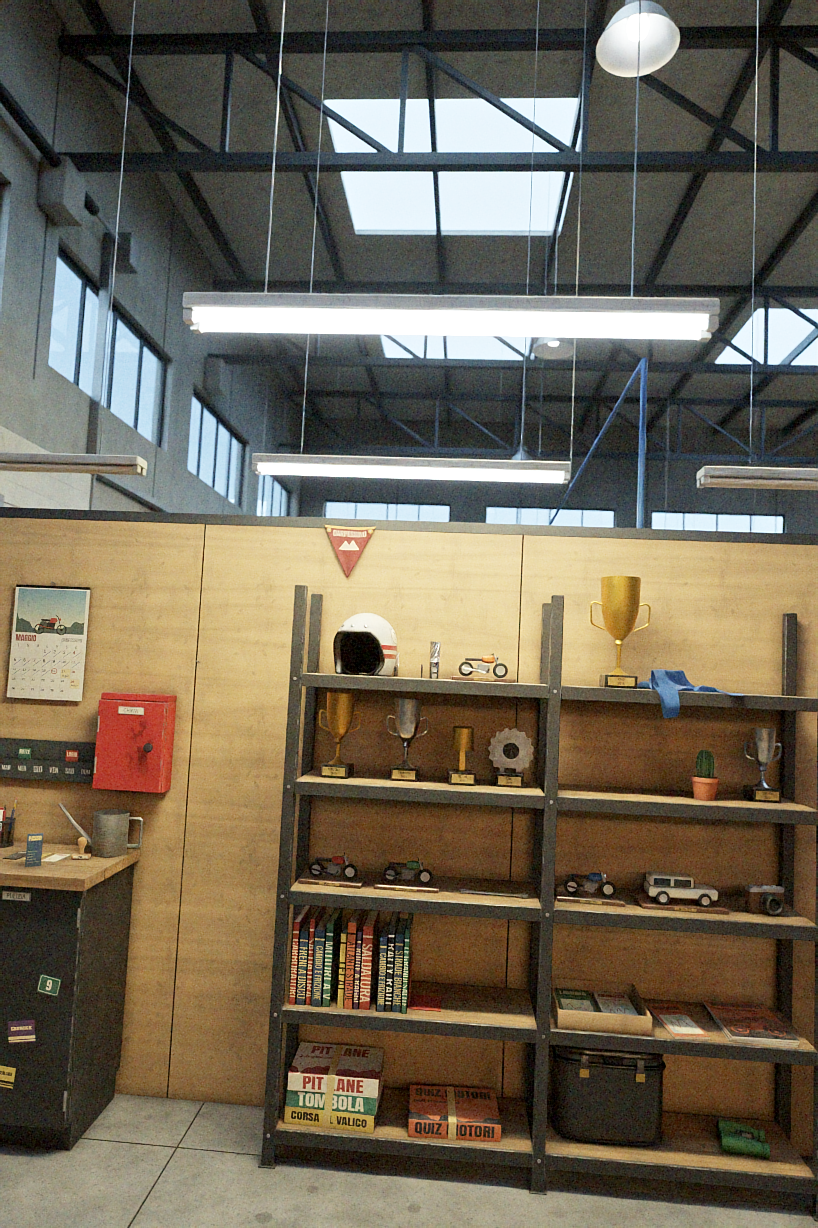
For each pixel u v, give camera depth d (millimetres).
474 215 9048
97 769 2944
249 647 3050
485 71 6810
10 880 2593
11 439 5908
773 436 15729
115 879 2842
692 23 6216
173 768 3036
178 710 3052
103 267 7328
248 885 2982
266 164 6234
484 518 16021
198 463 10434
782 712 2861
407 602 3019
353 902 2611
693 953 2849
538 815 2875
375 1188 2488
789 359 12141
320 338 12472
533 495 15985
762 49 6249
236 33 6332
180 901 3005
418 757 2972
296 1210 2370
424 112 7428
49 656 3086
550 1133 2625
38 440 6398
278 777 3004
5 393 5921
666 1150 2561
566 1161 2503
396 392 14242
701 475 3648
